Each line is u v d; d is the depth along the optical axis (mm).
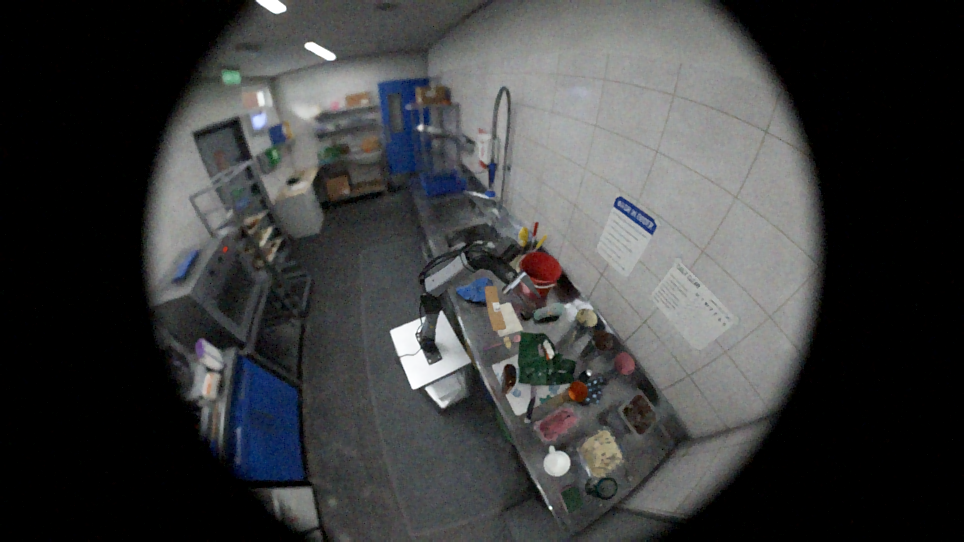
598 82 674
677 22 302
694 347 536
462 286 1263
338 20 992
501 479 1031
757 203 306
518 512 761
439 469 1070
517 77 1126
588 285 1066
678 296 597
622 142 686
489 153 1607
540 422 647
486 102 1579
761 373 286
